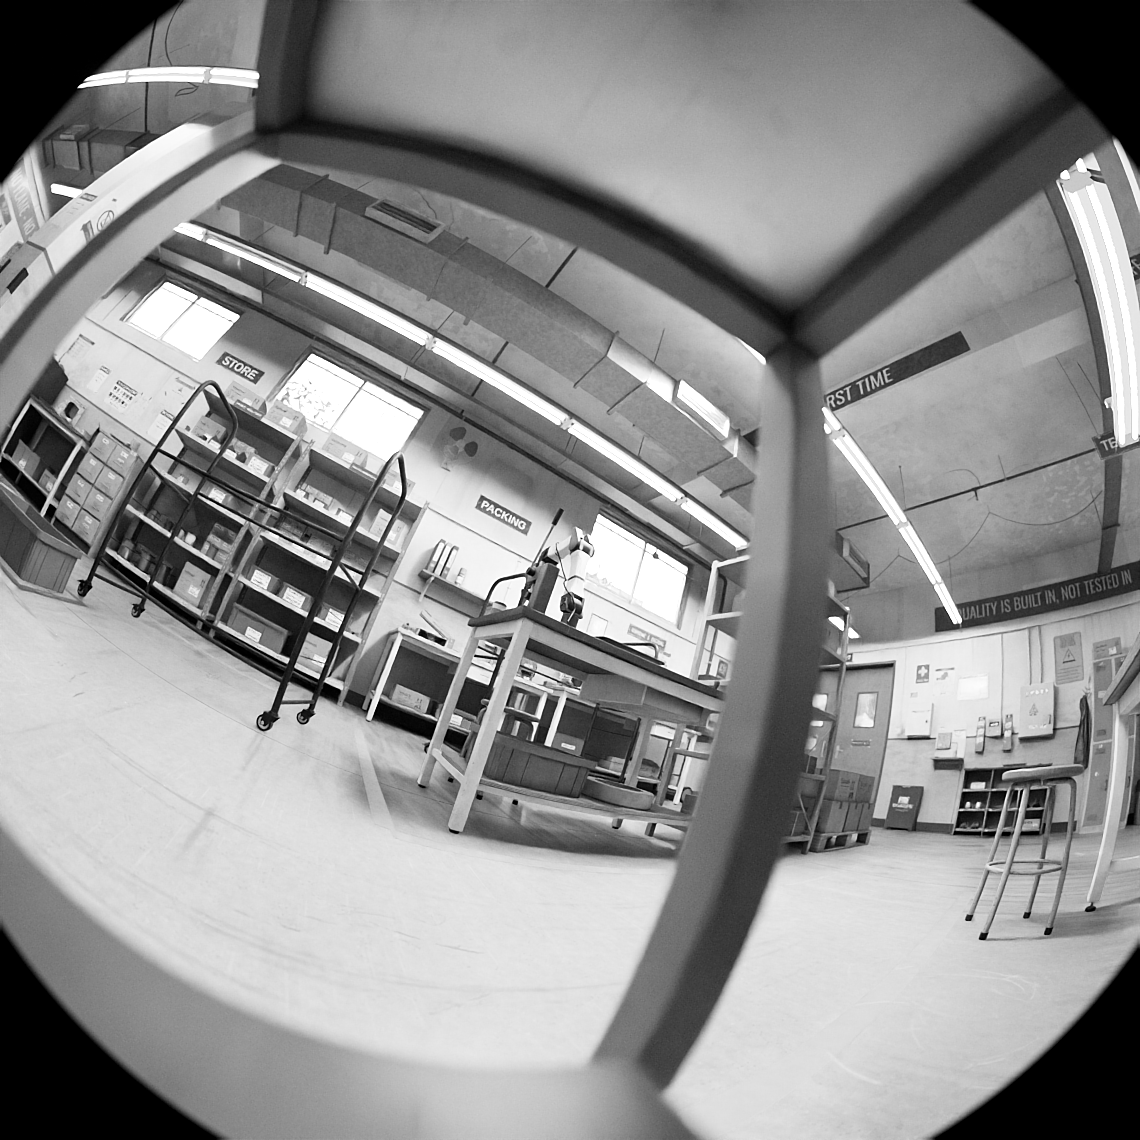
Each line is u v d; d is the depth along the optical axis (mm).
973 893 785
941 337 2027
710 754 160
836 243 180
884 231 156
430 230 2186
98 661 669
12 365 54
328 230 2021
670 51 103
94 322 2073
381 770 1511
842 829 2137
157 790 419
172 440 2722
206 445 2580
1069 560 2769
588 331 2662
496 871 883
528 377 4030
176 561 2644
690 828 146
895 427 2982
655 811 1525
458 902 636
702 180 177
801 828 1916
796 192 162
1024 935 315
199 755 673
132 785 370
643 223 217
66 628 641
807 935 687
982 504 3150
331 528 3463
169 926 180
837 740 5069
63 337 85
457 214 2478
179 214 118
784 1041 265
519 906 705
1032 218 869
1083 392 1502
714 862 125
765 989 434
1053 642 2717
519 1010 334
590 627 4652
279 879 427
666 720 1978
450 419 4305
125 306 2331
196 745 711
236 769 742
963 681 3693
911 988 319
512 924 609
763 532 192
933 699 3975
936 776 3438
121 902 151
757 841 126
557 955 523
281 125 136
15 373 59
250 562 3037
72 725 347
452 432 4020
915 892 961
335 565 1446
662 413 3030
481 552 4202
